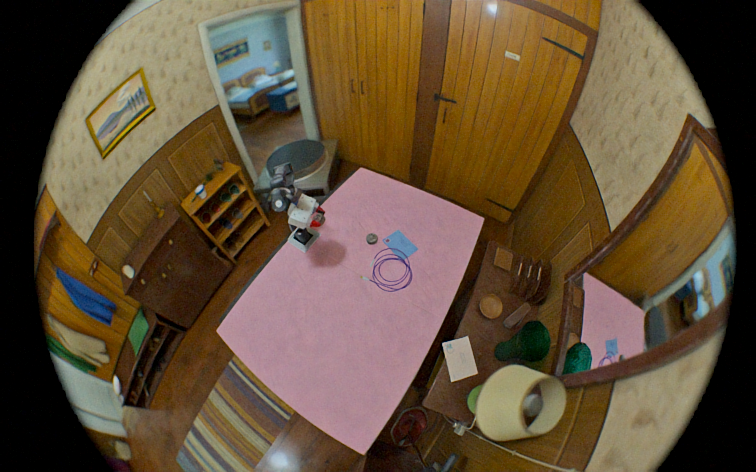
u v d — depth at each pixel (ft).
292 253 3.635
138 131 2.184
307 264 3.522
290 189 3.365
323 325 2.974
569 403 1.152
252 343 2.740
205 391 3.824
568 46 2.073
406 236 3.847
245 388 4.110
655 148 0.755
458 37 3.419
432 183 7.613
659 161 0.722
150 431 2.151
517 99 3.939
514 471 1.088
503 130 4.805
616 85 1.287
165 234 3.308
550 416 1.148
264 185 6.291
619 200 1.489
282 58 15.453
